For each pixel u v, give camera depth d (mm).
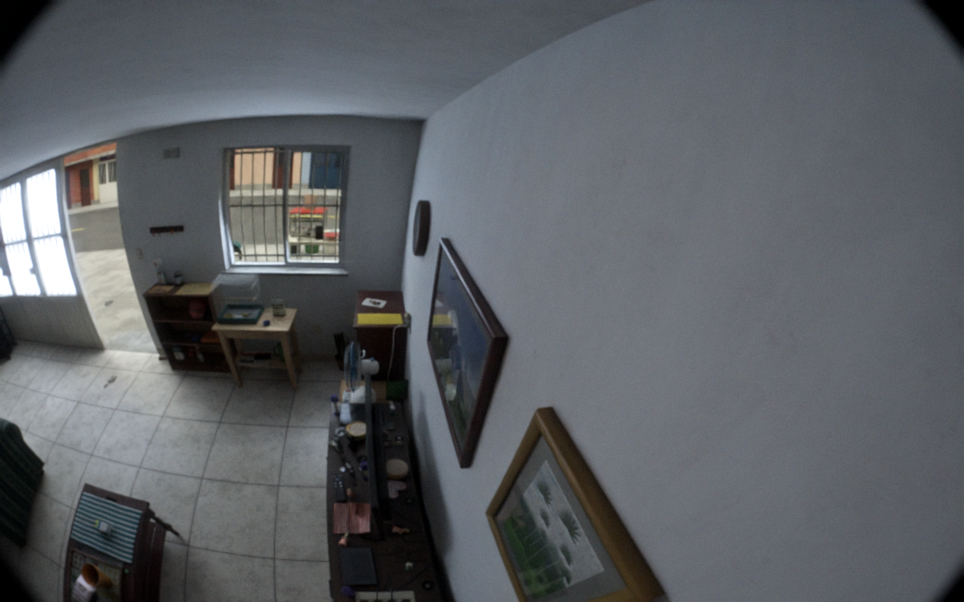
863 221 88
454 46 429
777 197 135
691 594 144
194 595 746
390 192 2260
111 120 612
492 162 600
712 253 185
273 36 320
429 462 1281
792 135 115
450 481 903
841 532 71
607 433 280
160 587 661
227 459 1704
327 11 260
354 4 248
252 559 1140
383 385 2193
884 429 72
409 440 2091
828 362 110
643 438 236
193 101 741
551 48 360
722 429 169
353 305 2692
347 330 2810
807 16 62
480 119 687
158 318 1989
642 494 225
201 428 1845
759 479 135
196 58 327
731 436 162
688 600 143
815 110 95
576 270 341
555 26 294
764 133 132
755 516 128
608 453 275
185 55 292
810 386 118
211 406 2064
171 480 1363
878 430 75
